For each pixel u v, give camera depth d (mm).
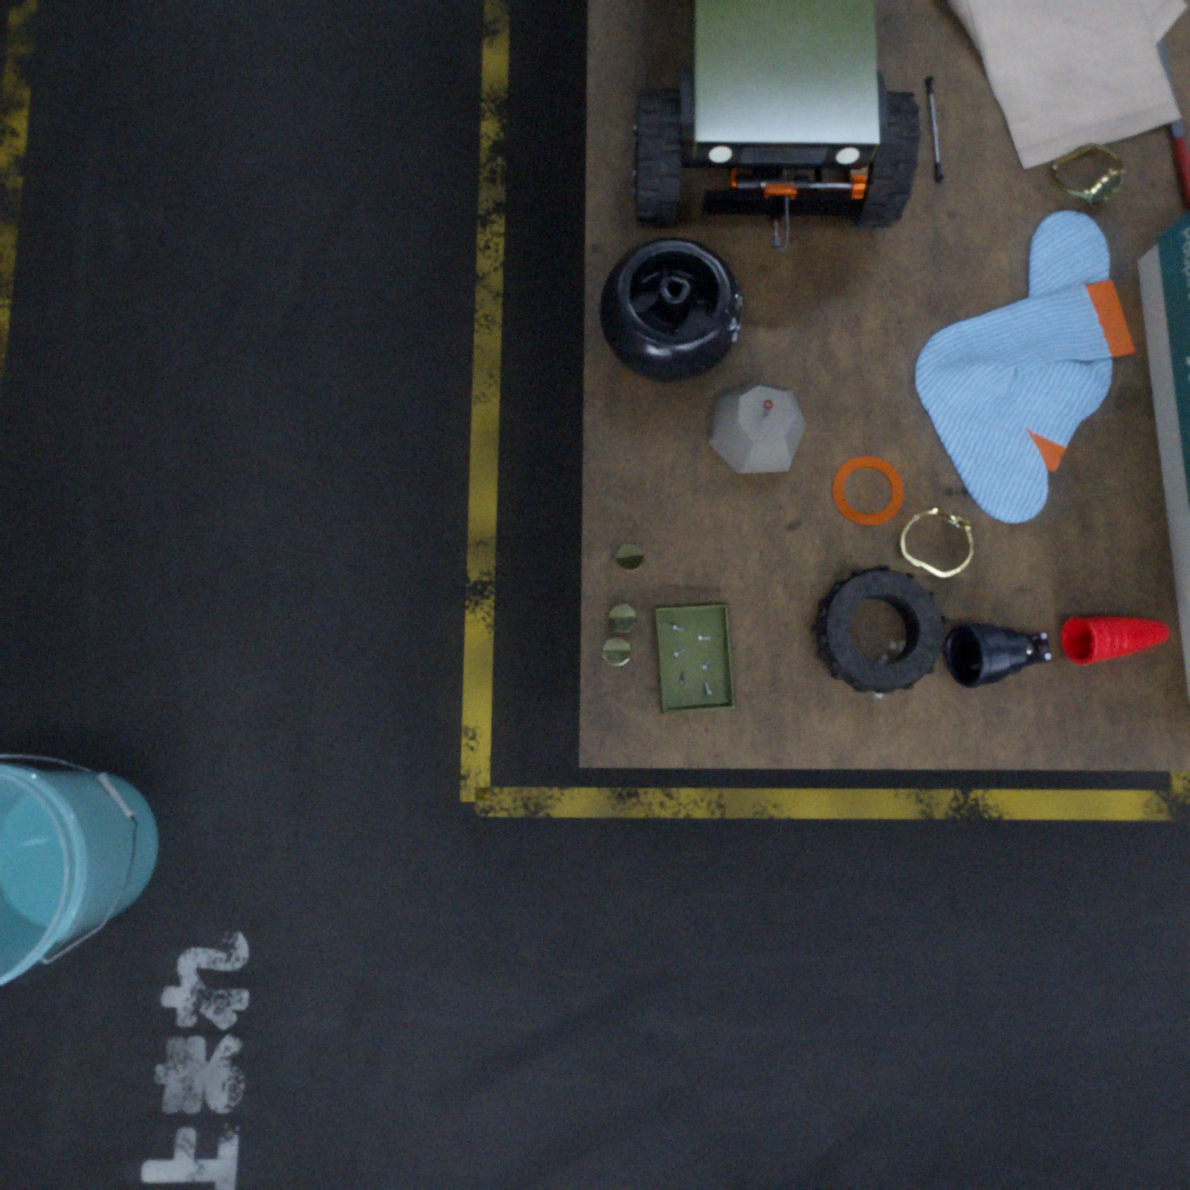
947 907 1451
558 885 1453
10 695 1491
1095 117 831
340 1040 1418
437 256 1606
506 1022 1423
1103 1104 1411
